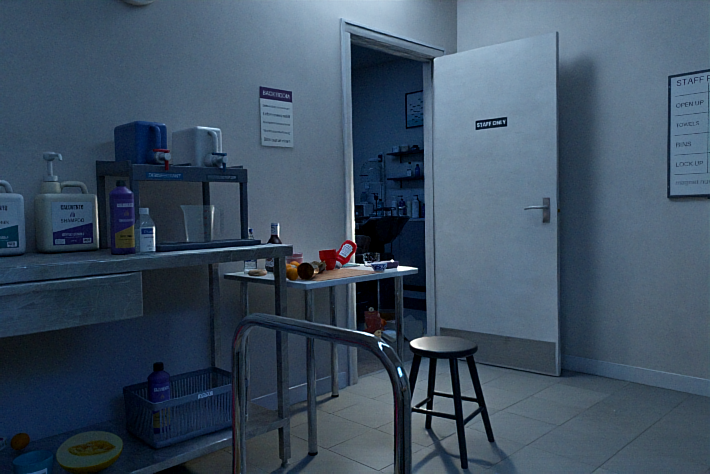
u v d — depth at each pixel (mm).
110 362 2430
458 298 3902
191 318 2689
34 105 2214
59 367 2290
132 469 1920
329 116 3280
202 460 2445
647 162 3285
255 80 2921
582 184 3549
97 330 2390
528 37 3512
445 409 2984
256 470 2336
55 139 2267
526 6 3757
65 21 2289
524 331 3613
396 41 3654
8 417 2171
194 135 2397
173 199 2616
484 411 2547
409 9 3761
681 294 3194
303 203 3154
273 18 2995
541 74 3470
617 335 3444
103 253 2062
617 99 3384
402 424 789
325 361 3286
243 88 2871
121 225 1968
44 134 2240
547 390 3259
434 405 3047
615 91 3390
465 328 3879
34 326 1667
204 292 2734
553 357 3502
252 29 2905
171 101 2604
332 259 2812
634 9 3301
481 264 3780
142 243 1906
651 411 2913
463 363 3845
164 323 2595
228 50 2808
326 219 3275
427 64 4034
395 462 797
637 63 3300
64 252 2128
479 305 3804
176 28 2617
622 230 3396
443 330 3988
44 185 2113
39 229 2114
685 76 3120
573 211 3596
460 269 3882
